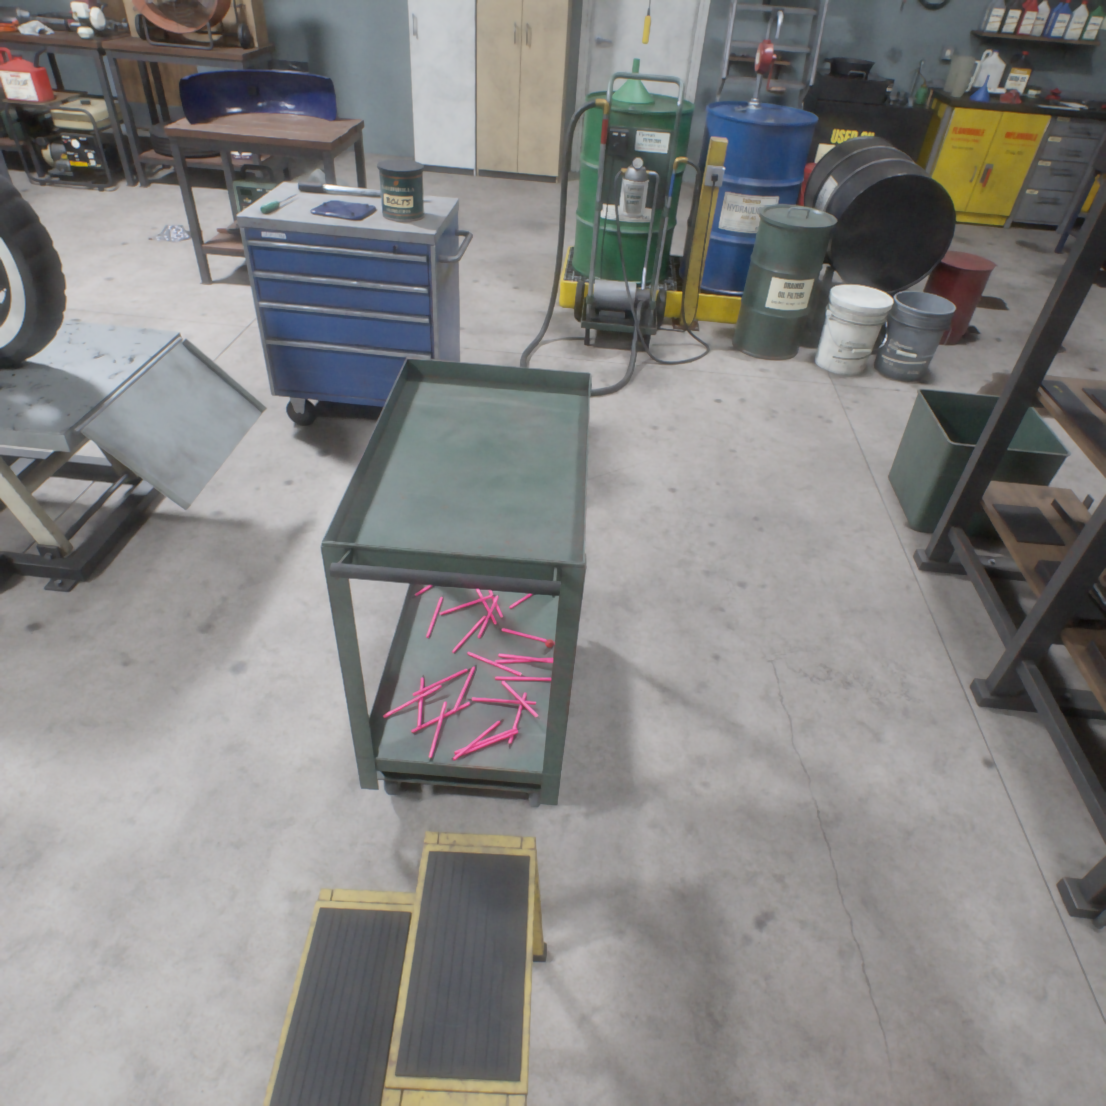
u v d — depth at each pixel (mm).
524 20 5858
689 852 1863
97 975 1570
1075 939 1756
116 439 2158
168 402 2369
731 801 1980
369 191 2941
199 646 2275
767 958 1680
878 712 2243
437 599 2204
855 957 1694
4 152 6238
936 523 2921
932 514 2896
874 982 1655
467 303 4424
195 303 4184
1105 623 2124
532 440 1718
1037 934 1760
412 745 1812
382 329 2913
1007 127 5898
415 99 6262
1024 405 2353
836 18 6069
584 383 1912
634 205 3799
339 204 2816
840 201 3869
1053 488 2655
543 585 1253
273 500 2853
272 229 2703
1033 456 2695
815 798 2003
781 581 2675
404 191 2681
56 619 2323
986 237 6144
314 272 2796
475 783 1829
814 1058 1535
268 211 2718
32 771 1921
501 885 1294
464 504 1515
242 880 1741
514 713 1904
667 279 4540
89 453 3014
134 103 6979
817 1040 1561
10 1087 1415
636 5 6189
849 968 1675
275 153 3924
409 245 2701
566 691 1541
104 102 5588
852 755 2117
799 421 3580
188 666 2214
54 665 2186
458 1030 1122
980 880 1854
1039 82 6213
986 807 2015
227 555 2598
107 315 3997
